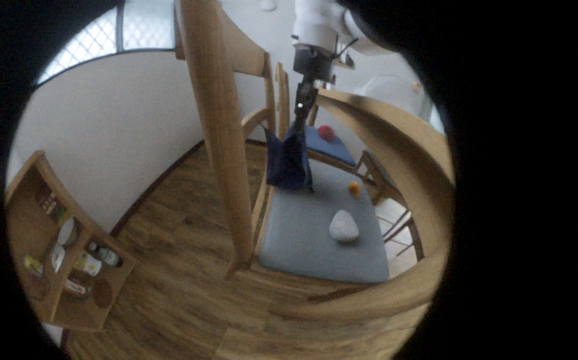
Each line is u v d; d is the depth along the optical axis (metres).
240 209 0.135
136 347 0.274
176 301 0.481
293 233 0.240
